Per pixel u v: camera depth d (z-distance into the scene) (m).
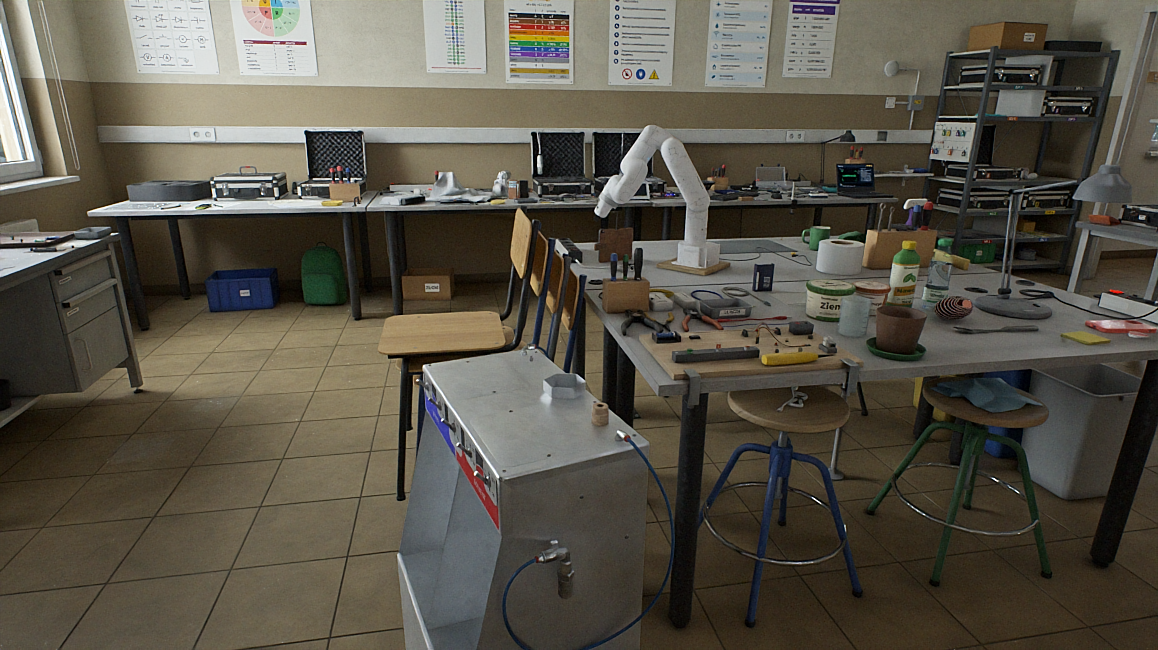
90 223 4.194
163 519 2.158
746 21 4.952
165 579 1.882
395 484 2.373
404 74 4.616
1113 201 1.570
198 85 4.395
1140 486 2.406
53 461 2.506
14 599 1.800
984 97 4.990
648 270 2.416
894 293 1.919
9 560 1.956
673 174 2.260
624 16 4.774
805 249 2.822
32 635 1.678
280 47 4.414
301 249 4.849
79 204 4.081
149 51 4.277
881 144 5.483
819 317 1.838
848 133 4.942
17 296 2.505
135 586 1.854
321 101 4.568
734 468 2.502
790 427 1.633
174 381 3.254
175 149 4.486
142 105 4.368
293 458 2.544
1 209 3.369
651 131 2.313
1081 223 3.486
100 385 3.199
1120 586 1.891
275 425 2.809
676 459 2.563
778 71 5.123
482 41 4.643
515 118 4.853
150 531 2.096
